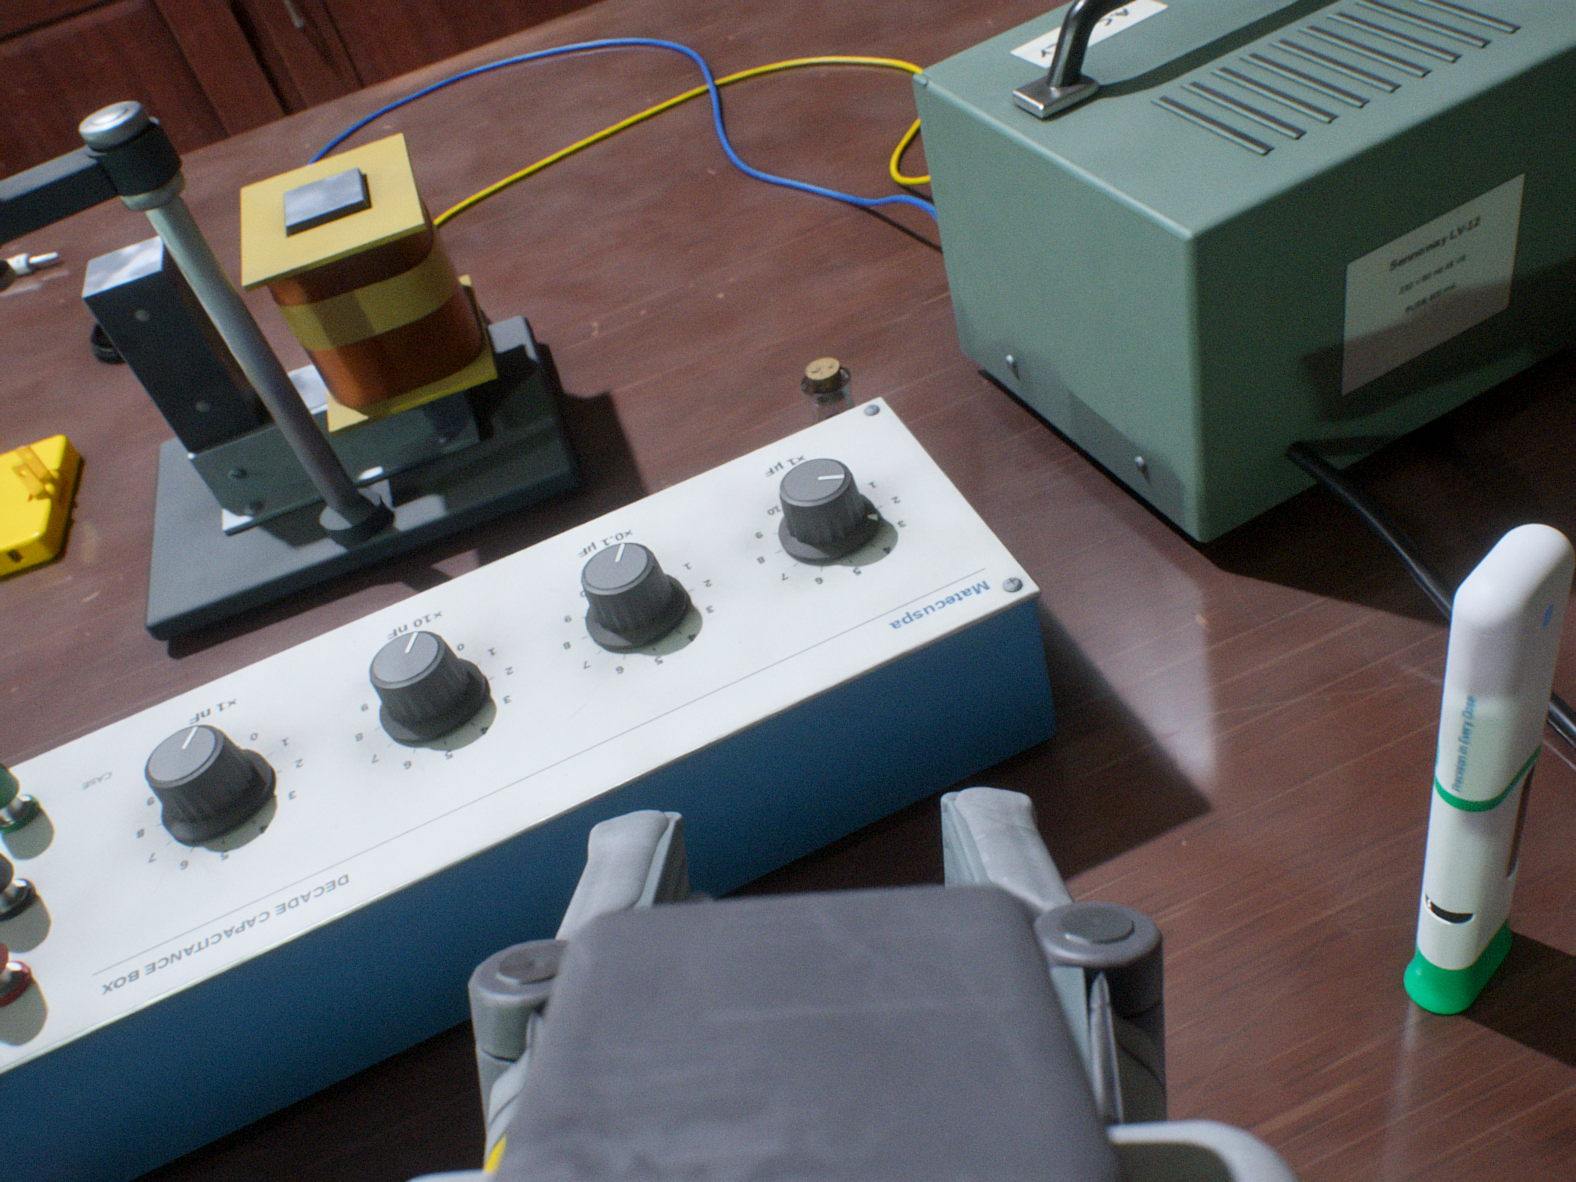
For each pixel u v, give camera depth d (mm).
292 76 2012
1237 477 432
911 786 396
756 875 393
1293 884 364
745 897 399
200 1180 374
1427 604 420
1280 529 456
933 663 369
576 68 869
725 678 369
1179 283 383
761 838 384
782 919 93
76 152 437
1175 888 371
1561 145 415
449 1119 370
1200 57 437
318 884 349
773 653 371
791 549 395
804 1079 75
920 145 700
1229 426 417
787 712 360
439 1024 379
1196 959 355
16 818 388
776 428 558
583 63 872
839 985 84
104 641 553
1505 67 393
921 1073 74
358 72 2042
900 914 93
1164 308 396
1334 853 368
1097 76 443
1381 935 349
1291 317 403
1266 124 398
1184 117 412
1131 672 426
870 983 84
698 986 85
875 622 371
